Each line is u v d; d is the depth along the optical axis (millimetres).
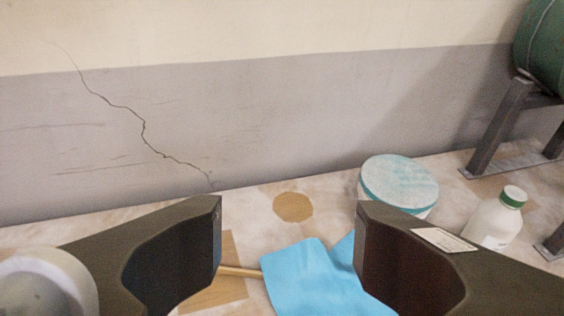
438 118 856
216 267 125
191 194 762
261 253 641
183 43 553
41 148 589
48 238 629
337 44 639
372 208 121
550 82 680
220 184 770
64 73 525
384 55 687
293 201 745
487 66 795
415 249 95
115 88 564
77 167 634
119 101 580
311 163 817
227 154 723
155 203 712
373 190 620
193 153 695
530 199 802
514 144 969
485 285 70
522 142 979
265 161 768
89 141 609
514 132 999
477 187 821
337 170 861
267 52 607
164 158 681
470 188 816
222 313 551
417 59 719
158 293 93
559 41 617
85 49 513
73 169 634
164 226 97
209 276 115
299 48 621
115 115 593
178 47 554
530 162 904
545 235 721
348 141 809
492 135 776
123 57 538
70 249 80
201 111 641
